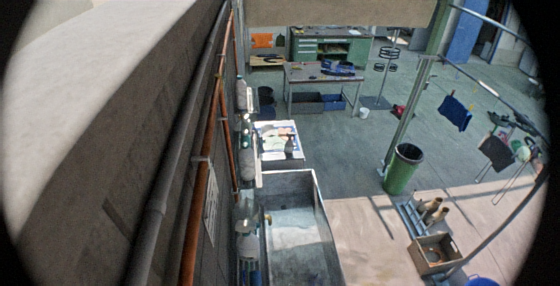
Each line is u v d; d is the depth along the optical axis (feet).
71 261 0.401
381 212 8.878
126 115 0.664
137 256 0.744
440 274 6.986
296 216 6.672
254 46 17.678
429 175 10.274
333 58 19.186
